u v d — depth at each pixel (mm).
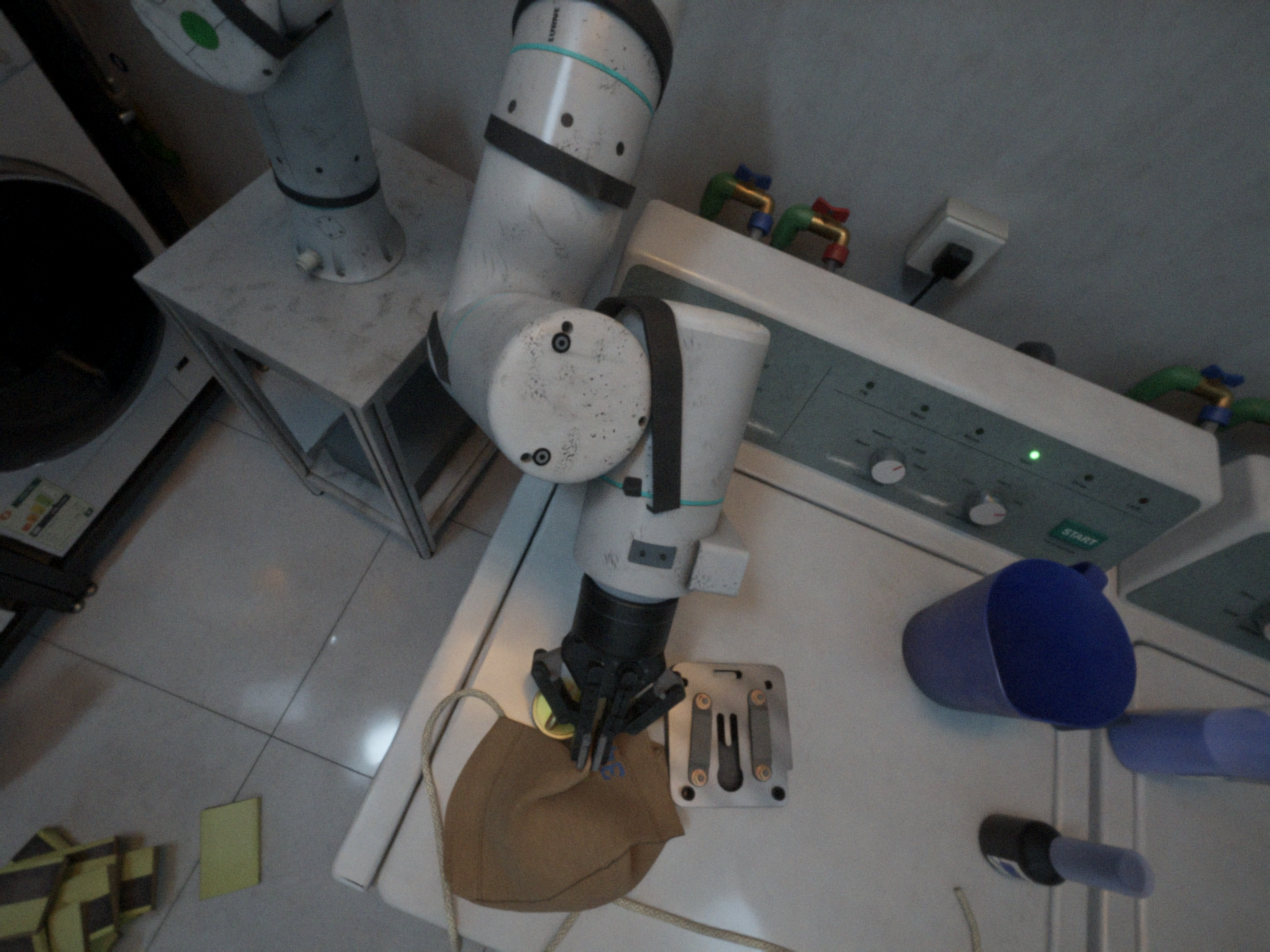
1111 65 609
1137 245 746
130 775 1244
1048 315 870
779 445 696
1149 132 644
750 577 646
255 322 810
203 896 1173
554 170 368
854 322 599
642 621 417
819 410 649
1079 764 626
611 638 421
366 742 1338
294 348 805
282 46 510
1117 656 533
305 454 1358
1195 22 561
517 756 521
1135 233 735
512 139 369
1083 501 633
